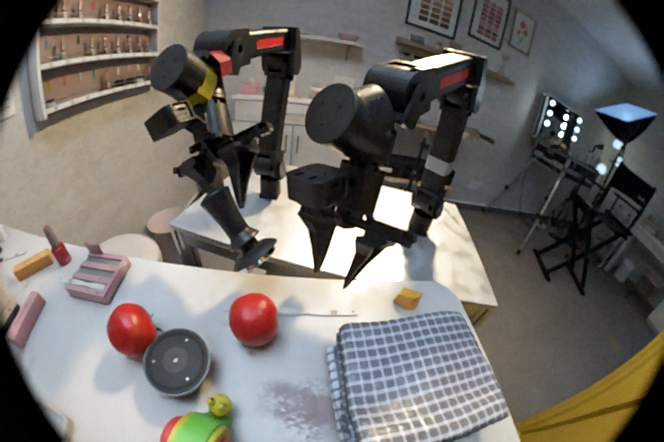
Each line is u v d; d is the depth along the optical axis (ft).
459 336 0.744
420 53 4.959
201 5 3.512
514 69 5.077
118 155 2.533
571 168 4.745
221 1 3.804
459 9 4.164
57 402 0.317
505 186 7.046
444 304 1.143
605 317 3.930
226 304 0.953
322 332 0.933
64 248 0.796
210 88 0.825
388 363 0.660
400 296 1.088
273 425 0.589
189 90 0.734
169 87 0.651
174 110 0.639
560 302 4.422
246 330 0.702
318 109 0.686
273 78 1.581
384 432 0.452
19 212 0.972
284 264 1.538
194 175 0.902
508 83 5.034
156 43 2.475
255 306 0.755
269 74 1.559
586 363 2.865
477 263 1.786
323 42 4.642
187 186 5.017
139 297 0.847
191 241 1.646
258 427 0.572
